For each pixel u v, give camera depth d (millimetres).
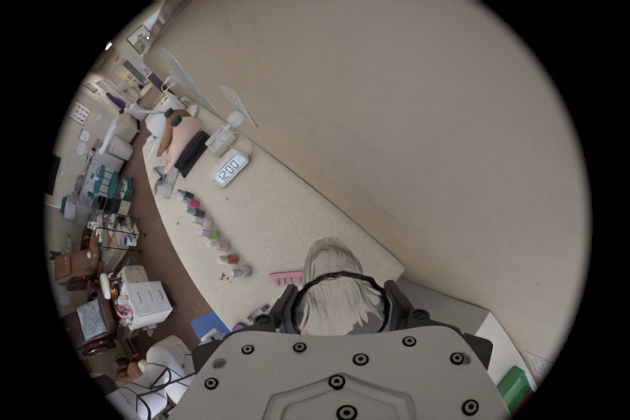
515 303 86
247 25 65
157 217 1394
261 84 150
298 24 55
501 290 103
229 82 191
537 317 52
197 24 67
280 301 100
